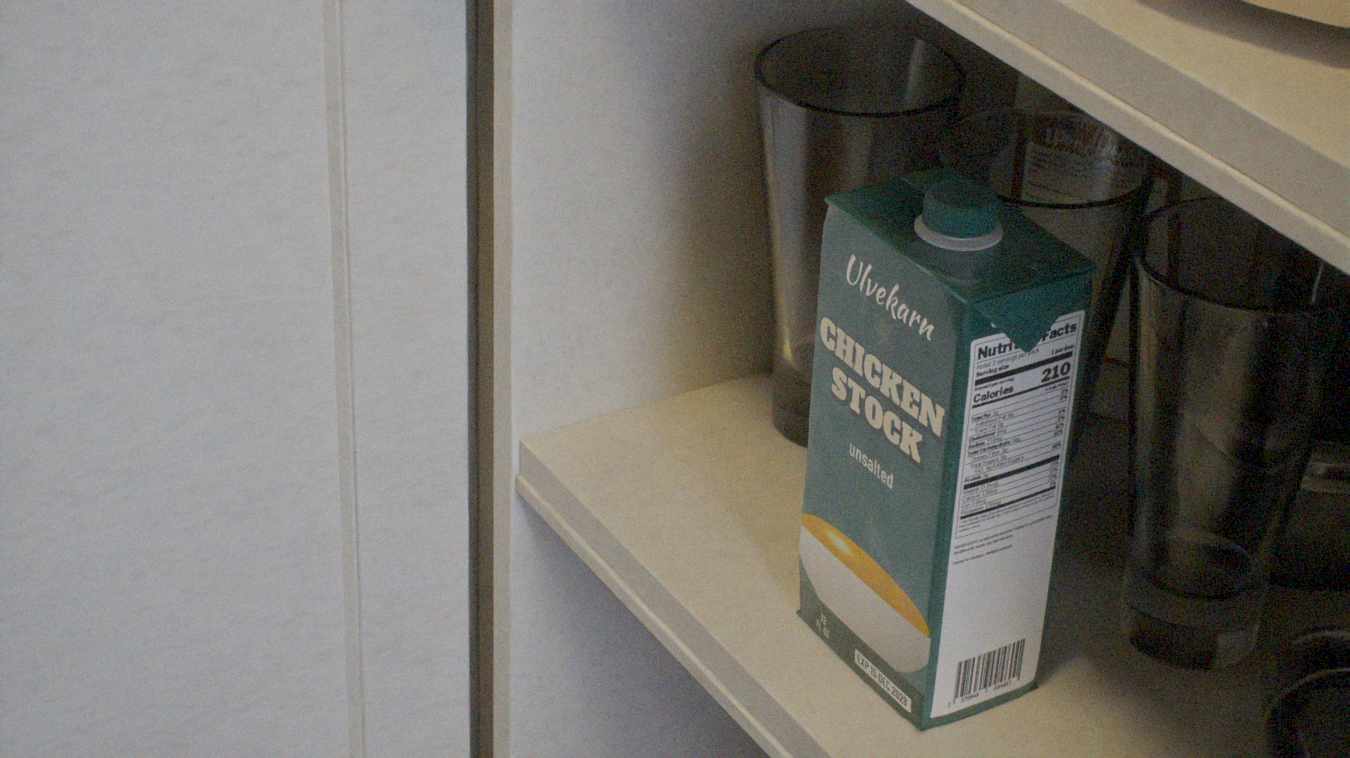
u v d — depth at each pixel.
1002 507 0.968
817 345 1.002
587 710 1.282
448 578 1.248
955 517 0.958
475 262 1.196
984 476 0.956
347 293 1.144
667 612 1.088
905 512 0.976
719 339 1.213
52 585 1.143
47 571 1.138
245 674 1.223
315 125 1.103
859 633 1.027
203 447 1.150
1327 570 1.094
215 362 1.133
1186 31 0.747
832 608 1.041
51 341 1.085
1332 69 0.729
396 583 1.233
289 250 1.126
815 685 1.032
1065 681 1.040
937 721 1.010
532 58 1.085
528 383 1.166
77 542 1.139
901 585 0.991
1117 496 1.155
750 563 1.101
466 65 1.143
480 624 1.302
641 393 1.204
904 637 0.999
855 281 0.966
